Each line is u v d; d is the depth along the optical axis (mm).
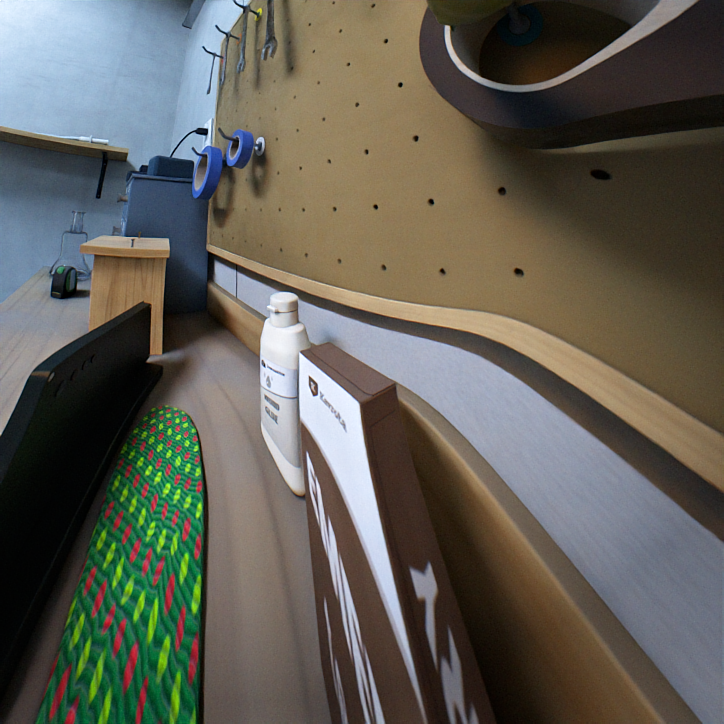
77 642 105
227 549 114
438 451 110
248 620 105
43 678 106
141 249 324
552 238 92
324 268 233
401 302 156
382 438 86
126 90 1320
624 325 77
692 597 84
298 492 124
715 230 71
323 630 100
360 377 110
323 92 304
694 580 83
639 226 77
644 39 55
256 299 352
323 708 99
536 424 97
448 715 72
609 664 86
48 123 1048
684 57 51
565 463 93
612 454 88
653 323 74
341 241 225
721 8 51
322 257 240
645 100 52
